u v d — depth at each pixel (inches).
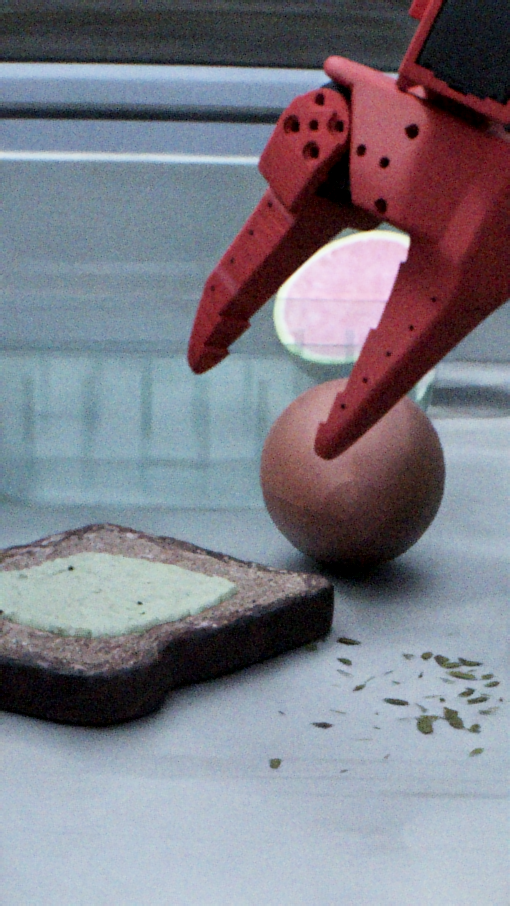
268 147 19.61
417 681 20.66
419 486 23.18
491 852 16.68
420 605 23.19
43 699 18.99
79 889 15.66
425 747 18.89
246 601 21.20
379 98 18.72
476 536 26.26
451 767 18.44
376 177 18.86
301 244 20.53
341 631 22.13
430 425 23.88
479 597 23.62
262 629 20.80
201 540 25.47
